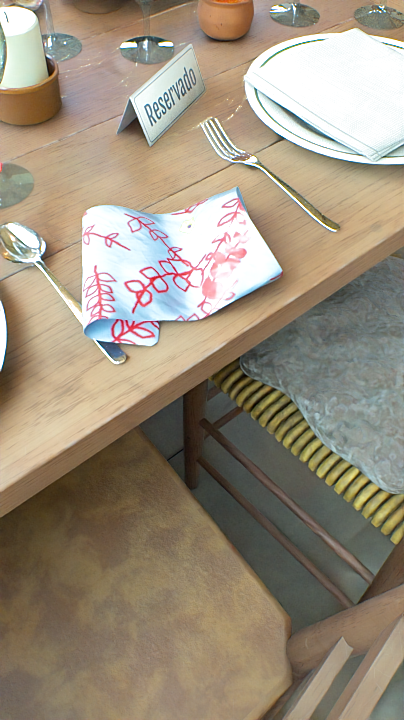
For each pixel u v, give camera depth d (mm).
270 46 779
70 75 723
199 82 695
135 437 768
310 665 579
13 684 599
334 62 701
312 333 840
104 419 443
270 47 778
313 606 1086
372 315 862
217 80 726
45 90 636
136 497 720
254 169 625
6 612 639
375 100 652
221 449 1268
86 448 448
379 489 737
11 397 451
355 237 568
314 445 764
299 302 532
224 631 634
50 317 499
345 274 560
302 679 667
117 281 493
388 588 781
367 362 798
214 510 1188
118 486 727
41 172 612
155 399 470
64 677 604
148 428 1292
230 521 1175
